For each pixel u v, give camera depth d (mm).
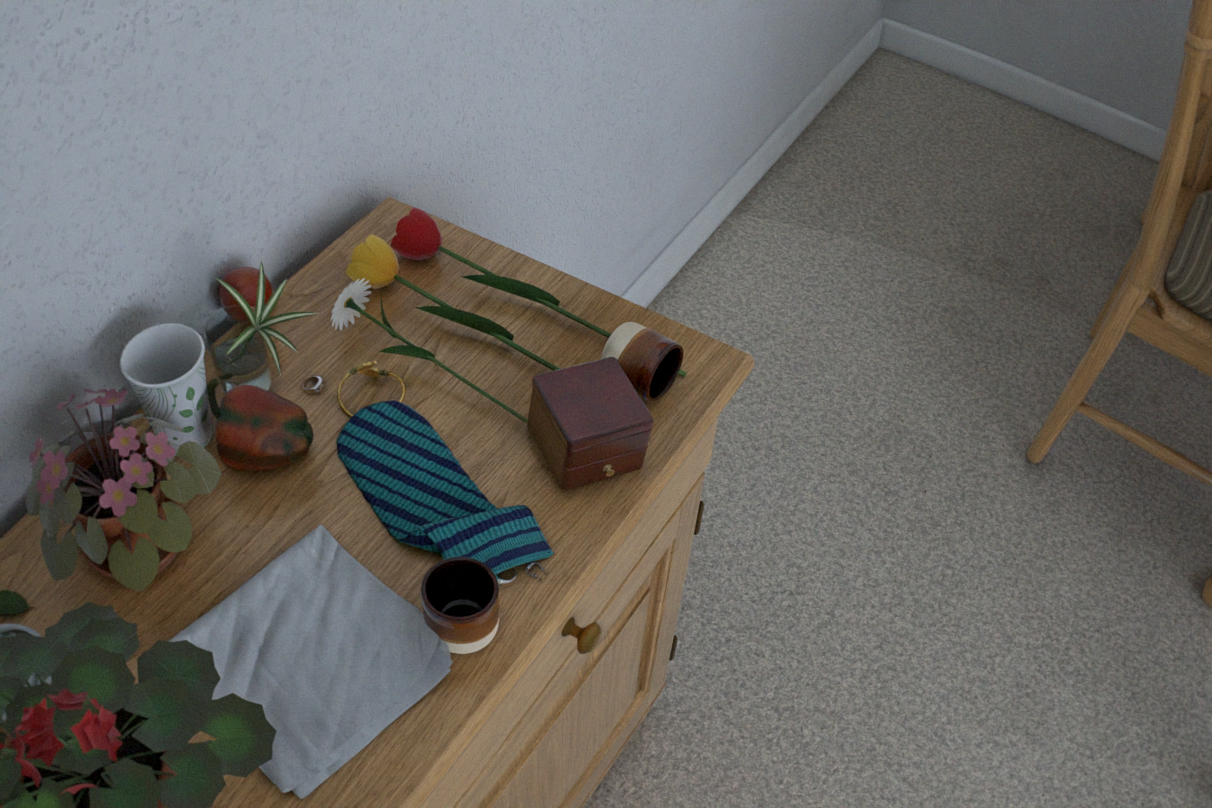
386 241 1281
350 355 1158
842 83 2948
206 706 736
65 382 1012
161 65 955
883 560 1931
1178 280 1750
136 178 990
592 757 1433
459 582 949
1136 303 1756
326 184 1258
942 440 2125
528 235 1760
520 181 1662
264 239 1202
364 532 1011
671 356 1142
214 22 989
